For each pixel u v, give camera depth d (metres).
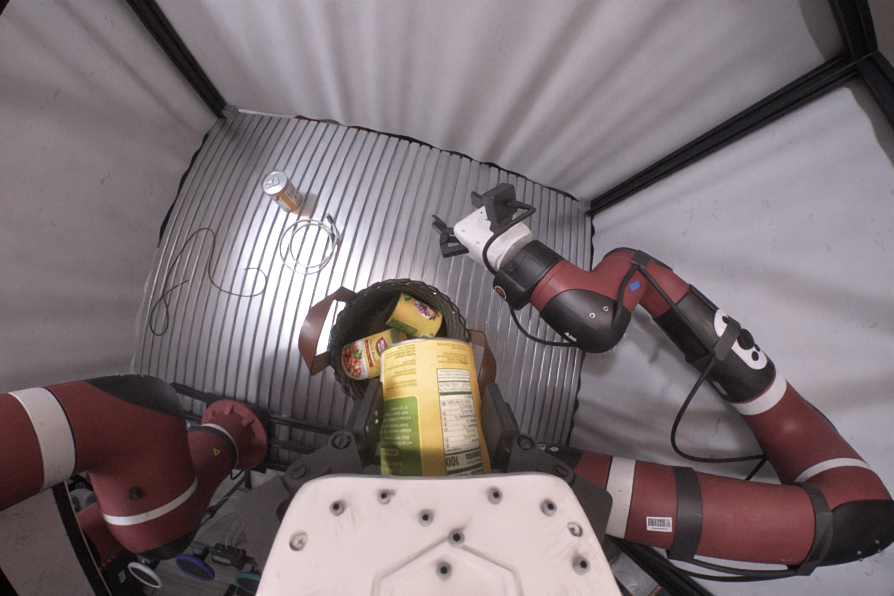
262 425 0.455
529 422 0.675
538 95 0.459
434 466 0.106
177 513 0.152
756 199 0.299
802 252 0.216
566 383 0.724
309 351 0.233
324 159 0.599
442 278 0.654
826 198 0.173
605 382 0.632
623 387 0.566
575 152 0.599
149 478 0.138
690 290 0.254
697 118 0.358
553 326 0.287
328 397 0.540
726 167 0.361
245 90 0.463
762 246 0.291
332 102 0.541
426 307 0.452
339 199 0.601
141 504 0.119
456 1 0.277
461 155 1.276
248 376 0.493
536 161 0.687
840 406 0.130
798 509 0.077
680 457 0.360
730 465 0.263
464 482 0.064
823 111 0.149
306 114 0.580
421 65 0.423
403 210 0.645
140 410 0.153
